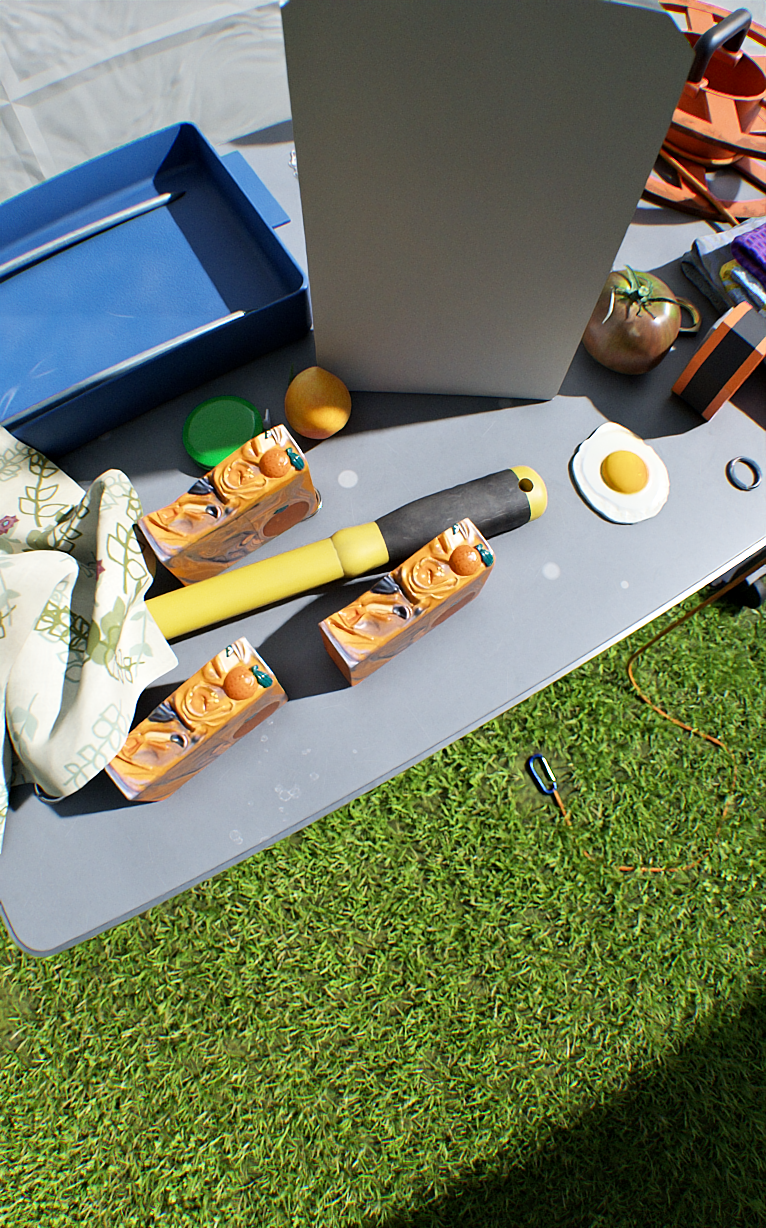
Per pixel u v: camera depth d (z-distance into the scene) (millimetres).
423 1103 878
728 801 1005
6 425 391
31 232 454
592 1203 807
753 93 460
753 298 398
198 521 331
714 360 369
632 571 384
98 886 329
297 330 417
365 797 1034
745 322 362
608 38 188
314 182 263
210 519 331
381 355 381
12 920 322
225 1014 917
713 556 387
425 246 298
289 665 366
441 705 360
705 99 422
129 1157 849
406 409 414
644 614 376
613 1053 911
